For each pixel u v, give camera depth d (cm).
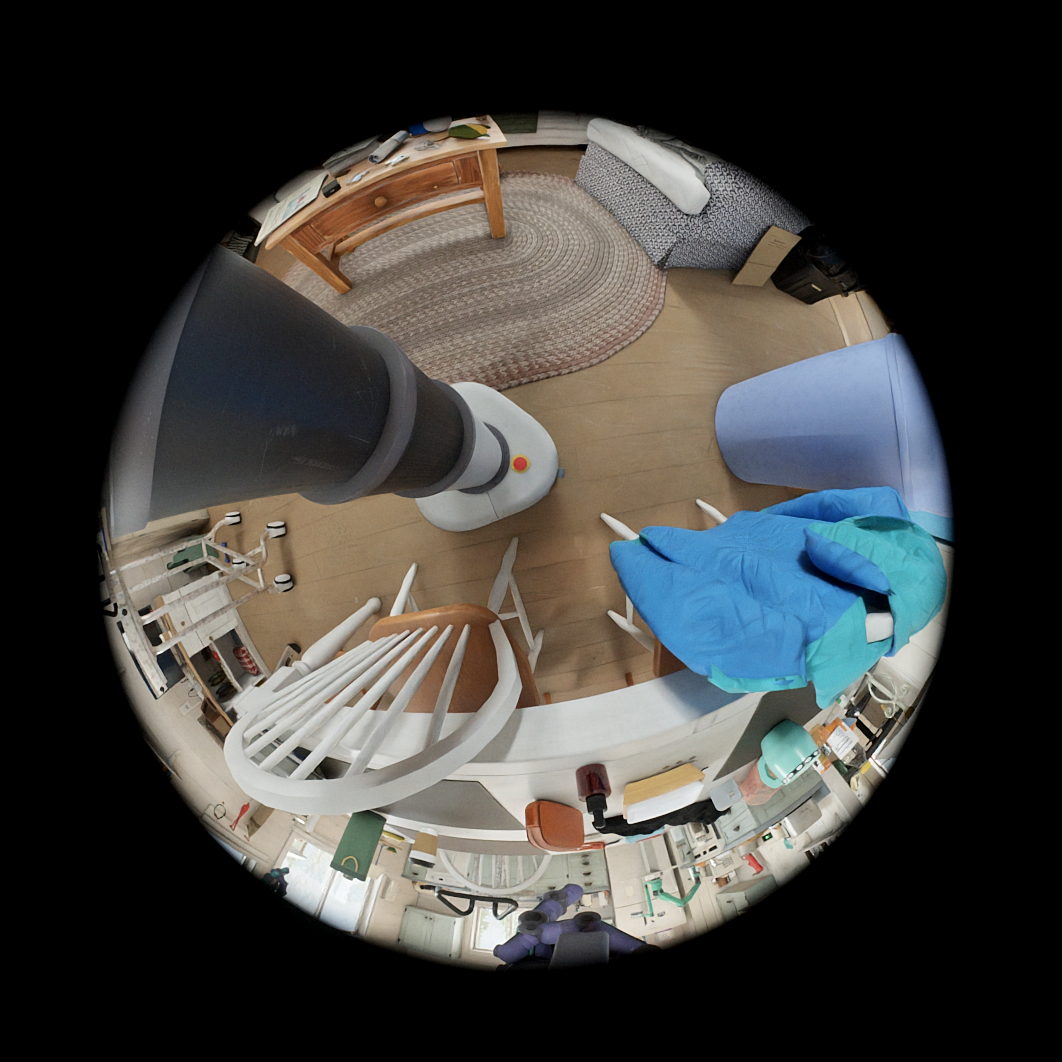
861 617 9.2
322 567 97.6
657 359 74.2
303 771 11.2
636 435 82.4
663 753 22.3
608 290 66.1
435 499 63.4
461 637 43.8
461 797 25.6
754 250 32.8
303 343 5.4
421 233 55.8
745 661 17.0
